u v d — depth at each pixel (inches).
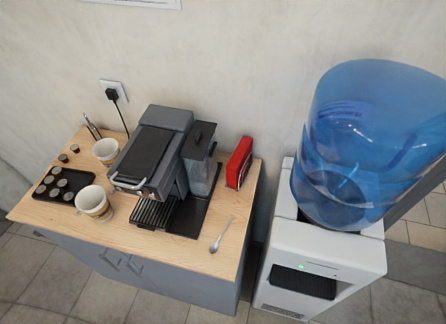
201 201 34.89
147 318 58.43
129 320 58.29
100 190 32.91
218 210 34.71
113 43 30.74
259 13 23.99
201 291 42.42
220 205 35.15
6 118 50.84
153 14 26.70
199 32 26.93
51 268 65.68
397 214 41.21
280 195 32.21
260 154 39.23
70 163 40.33
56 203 35.67
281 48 25.98
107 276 58.42
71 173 38.96
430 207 72.63
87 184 36.83
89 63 34.15
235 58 28.13
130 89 35.88
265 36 25.48
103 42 31.00
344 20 22.59
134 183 26.59
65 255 67.56
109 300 60.86
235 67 28.97
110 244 32.38
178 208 34.37
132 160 27.38
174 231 32.47
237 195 36.00
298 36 24.66
